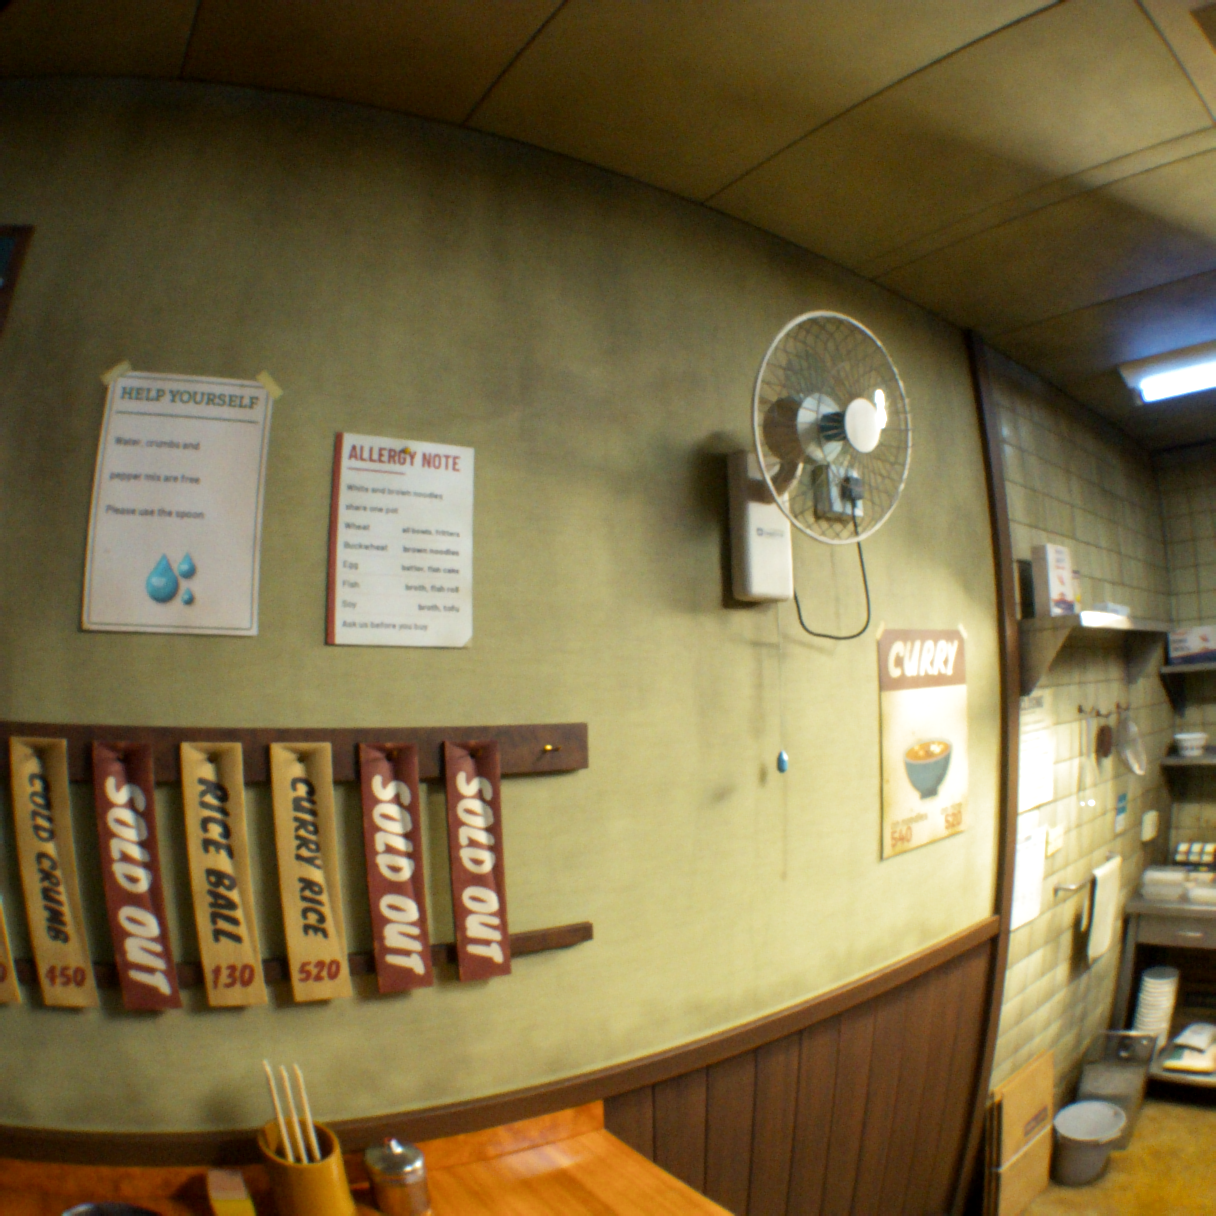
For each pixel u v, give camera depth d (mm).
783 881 1216
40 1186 511
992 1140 1524
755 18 773
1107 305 1465
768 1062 1173
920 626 1470
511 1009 937
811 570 1306
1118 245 1206
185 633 767
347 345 896
